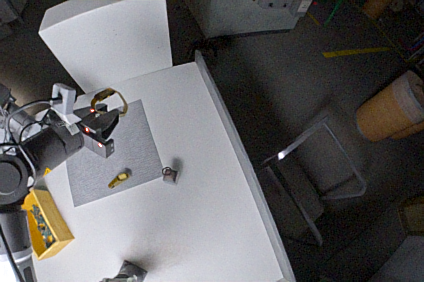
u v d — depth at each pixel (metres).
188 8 2.455
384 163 1.772
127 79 0.763
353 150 1.807
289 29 2.390
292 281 0.450
